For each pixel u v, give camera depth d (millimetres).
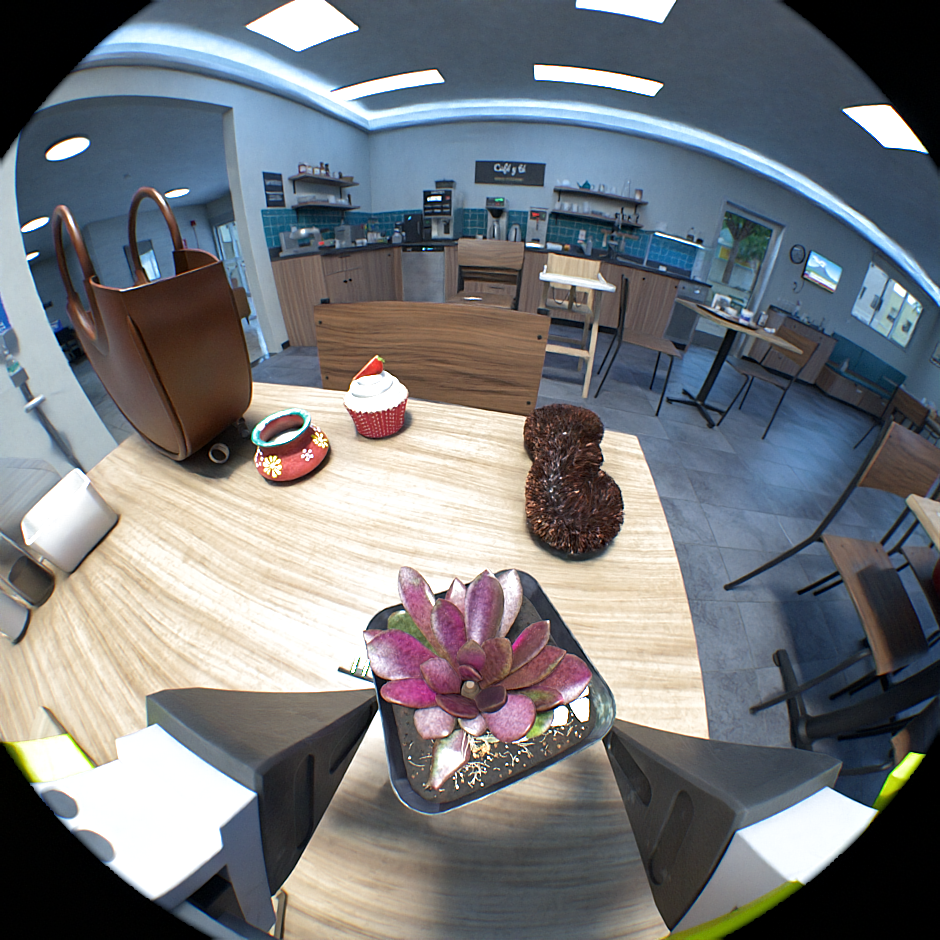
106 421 1591
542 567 188
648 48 817
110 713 70
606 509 184
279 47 824
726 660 638
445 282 3327
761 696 517
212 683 109
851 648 507
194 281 152
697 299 2673
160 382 156
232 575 165
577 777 91
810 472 1370
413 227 3011
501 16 799
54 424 759
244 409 273
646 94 1414
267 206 1824
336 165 2383
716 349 3530
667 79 1094
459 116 2314
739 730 461
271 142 1536
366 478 249
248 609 149
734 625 723
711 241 2589
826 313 2416
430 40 1076
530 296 3221
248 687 113
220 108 997
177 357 160
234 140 1241
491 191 2951
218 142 1992
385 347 540
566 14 698
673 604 161
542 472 199
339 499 228
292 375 2103
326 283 2211
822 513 1078
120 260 3135
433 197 2700
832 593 714
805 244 2048
